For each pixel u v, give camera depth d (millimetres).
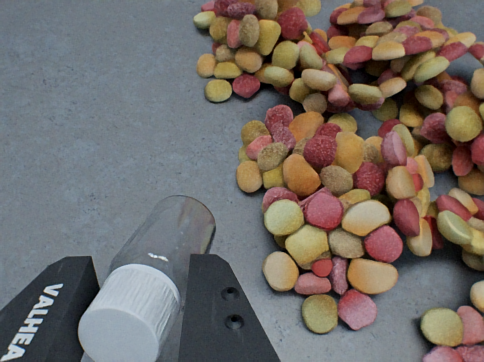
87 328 135
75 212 308
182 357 114
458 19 456
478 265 270
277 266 262
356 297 256
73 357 134
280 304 276
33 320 126
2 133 346
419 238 253
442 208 281
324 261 258
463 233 253
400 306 278
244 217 311
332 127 299
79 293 141
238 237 302
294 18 323
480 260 269
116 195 317
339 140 276
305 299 278
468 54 424
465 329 255
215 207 315
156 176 328
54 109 362
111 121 357
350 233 262
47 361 115
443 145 320
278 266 262
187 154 341
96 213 308
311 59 319
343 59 332
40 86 377
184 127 357
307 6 368
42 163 331
